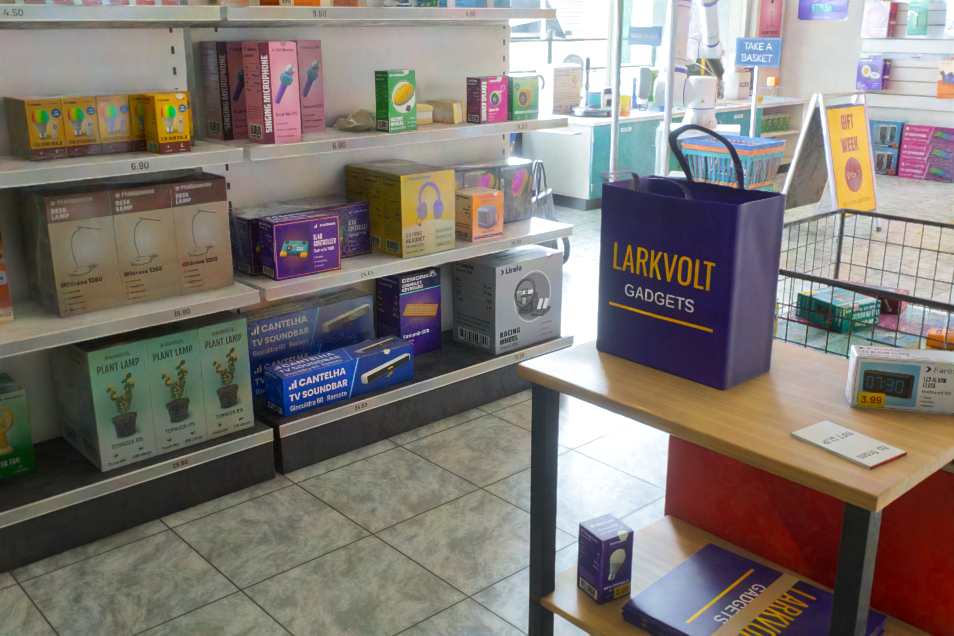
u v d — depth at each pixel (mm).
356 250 2647
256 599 1943
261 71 2264
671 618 1472
